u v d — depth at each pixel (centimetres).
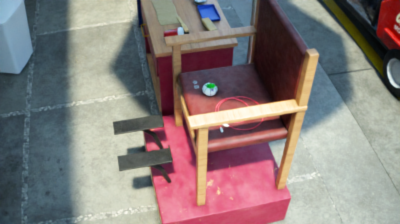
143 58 376.8
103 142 310.3
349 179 286.4
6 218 263.7
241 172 260.1
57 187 282.3
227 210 241.7
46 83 354.7
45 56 380.1
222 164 264.4
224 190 251.2
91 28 409.2
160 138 278.9
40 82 355.6
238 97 239.0
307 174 290.4
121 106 335.6
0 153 301.7
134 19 419.2
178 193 249.8
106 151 304.5
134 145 308.5
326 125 321.5
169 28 282.6
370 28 359.7
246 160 266.5
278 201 246.7
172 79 284.3
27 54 371.6
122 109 333.4
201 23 286.6
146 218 267.1
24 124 322.4
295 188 282.3
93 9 432.9
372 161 296.8
